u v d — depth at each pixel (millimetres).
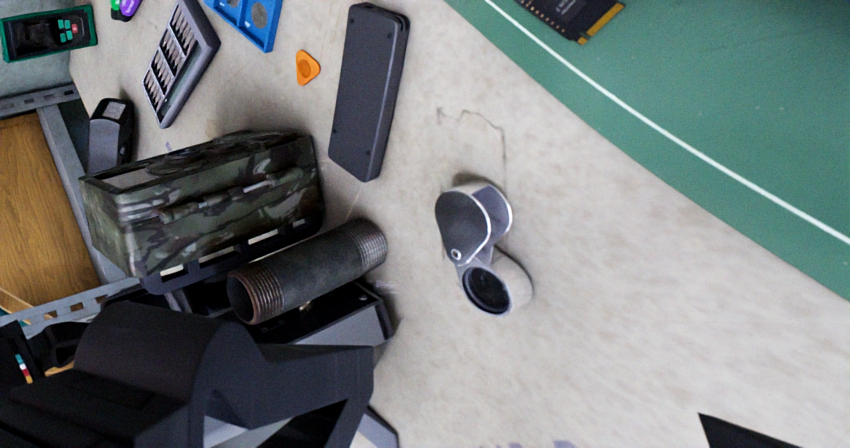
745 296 148
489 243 221
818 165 130
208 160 344
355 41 275
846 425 138
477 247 211
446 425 260
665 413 171
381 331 278
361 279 315
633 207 167
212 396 64
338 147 303
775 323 144
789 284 140
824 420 141
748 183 141
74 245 805
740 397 154
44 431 51
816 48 127
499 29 201
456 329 247
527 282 203
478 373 237
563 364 198
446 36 230
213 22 441
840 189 128
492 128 214
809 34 127
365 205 303
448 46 230
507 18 196
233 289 290
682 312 161
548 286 199
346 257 279
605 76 166
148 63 591
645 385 174
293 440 85
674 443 171
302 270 272
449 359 253
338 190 326
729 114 141
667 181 156
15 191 865
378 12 257
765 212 139
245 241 319
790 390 145
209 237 312
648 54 154
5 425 54
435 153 247
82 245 806
